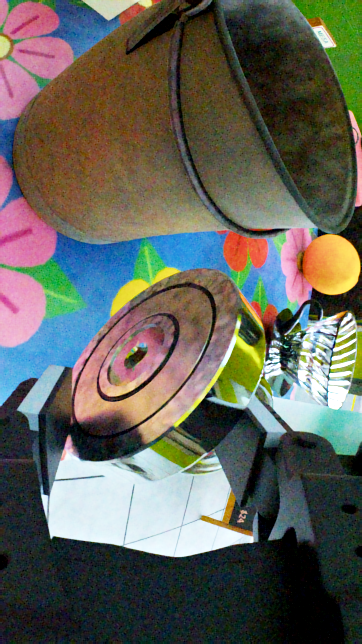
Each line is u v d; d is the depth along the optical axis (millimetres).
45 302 193
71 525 1067
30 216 179
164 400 83
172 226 153
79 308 212
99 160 122
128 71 90
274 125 185
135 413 87
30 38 143
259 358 89
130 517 1292
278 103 175
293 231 429
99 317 224
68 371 93
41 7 137
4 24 124
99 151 119
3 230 167
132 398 92
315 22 356
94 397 105
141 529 1348
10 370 180
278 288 407
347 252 397
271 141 80
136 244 241
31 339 189
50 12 144
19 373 184
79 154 126
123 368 107
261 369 89
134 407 89
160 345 102
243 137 85
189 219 139
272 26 124
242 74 68
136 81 90
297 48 135
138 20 85
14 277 177
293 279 438
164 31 75
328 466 56
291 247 427
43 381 82
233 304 91
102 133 111
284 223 123
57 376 87
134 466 80
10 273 175
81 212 161
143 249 246
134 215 148
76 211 162
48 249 191
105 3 162
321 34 377
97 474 1151
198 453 80
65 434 93
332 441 214
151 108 93
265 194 103
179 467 81
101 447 85
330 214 147
